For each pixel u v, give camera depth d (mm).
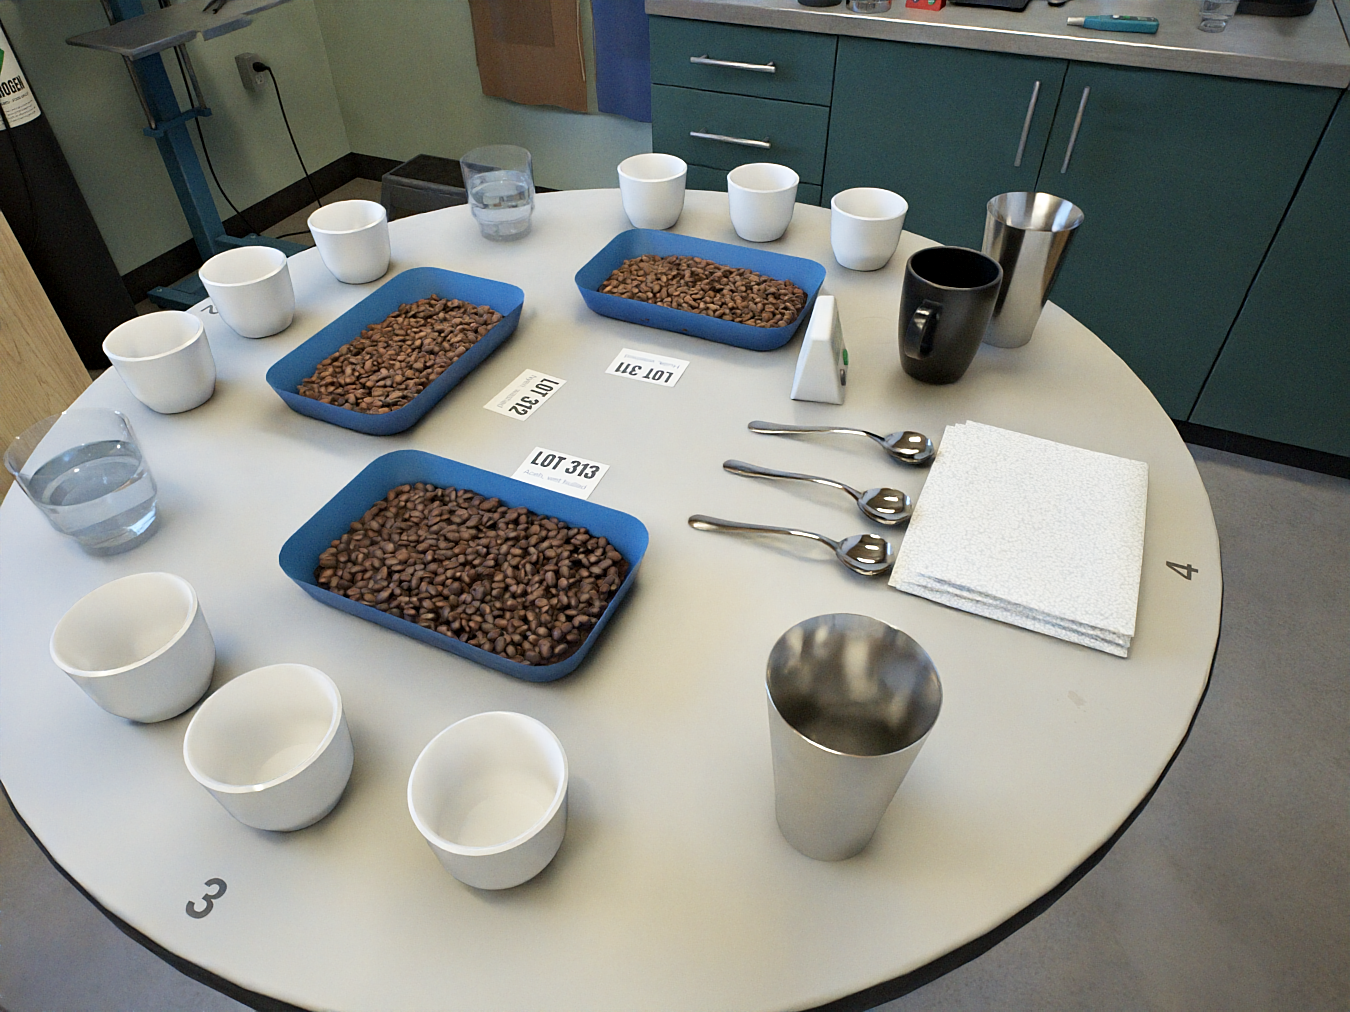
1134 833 1464
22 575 661
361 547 656
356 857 497
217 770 499
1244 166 1744
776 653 447
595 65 2766
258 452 766
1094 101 1782
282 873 491
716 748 545
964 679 581
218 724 503
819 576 650
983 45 1784
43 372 1918
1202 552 663
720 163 2197
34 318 1870
